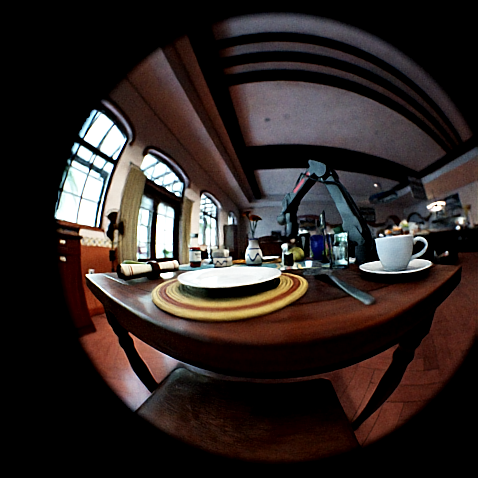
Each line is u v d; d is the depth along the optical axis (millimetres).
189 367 500
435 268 127
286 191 7231
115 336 334
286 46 578
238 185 5233
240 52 638
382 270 206
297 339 74
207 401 117
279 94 1774
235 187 5379
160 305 99
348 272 275
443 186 3094
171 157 2031
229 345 70
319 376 509
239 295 165
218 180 4584
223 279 237
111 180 759
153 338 68
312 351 70
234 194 6083
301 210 8358
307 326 90
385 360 440
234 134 2682
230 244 5485
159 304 101
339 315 99
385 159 3561
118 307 69
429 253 1406
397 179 4445
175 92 890
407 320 70
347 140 3116
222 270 307
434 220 5089
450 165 1640
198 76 911
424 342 355
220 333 80
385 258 189
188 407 77
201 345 70
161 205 2048
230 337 76
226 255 510
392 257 174
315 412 105
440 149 1537
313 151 3581
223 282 212
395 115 1541
